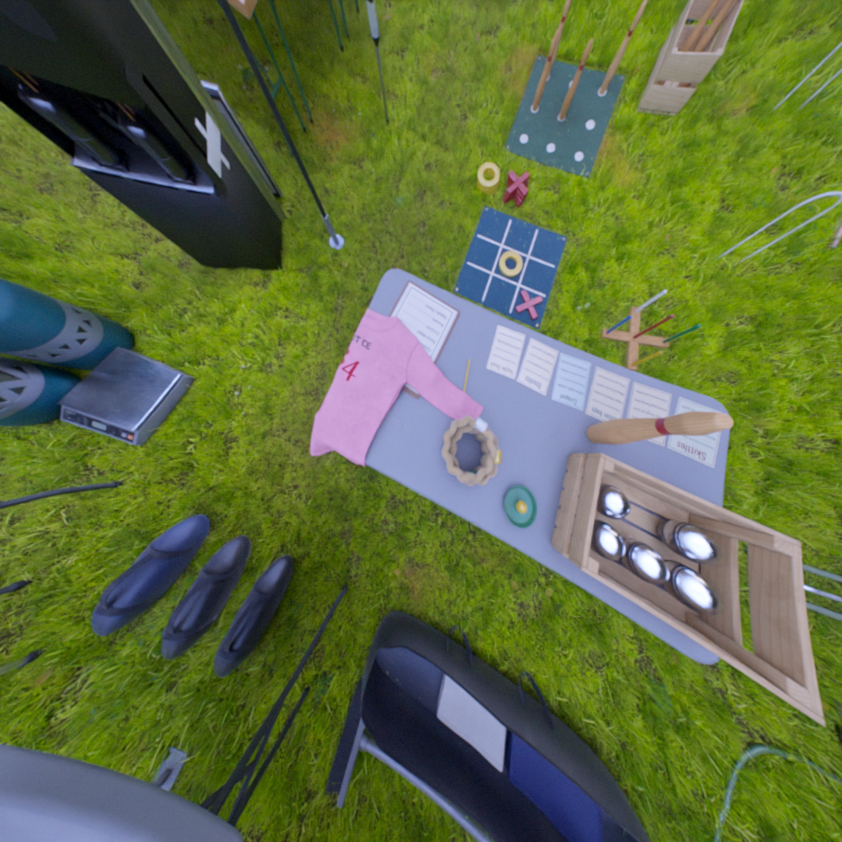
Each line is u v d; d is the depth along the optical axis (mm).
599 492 497
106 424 1253
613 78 1835
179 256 1504
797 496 1267
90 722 1084
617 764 1062
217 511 1201
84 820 459
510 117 1766
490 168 1649
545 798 994
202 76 1743
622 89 1822
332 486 1246
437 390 592
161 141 1056
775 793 1073
